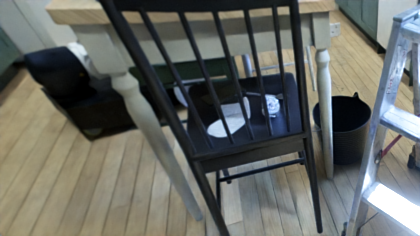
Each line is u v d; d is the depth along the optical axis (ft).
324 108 3.903
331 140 4.305
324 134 4.189
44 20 6.321
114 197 4.256
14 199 4.132
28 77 6.257
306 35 3.280
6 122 5.228
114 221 3.978
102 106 4.885
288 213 4.267
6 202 4.091
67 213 4.024
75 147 4.920
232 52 3.036
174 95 5.642
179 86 2.278
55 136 5.070
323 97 3.795
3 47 5.856
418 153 4.652
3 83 5.909
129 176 4.555
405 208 3.187
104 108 4.913
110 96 5.000
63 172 4.526
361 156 5.187
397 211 3.150
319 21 3.188
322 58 3.470
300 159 4.043
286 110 2.860
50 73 4.556
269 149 3.066
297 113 3.320
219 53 2.987
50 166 4.592
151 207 4.174
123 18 1.886
